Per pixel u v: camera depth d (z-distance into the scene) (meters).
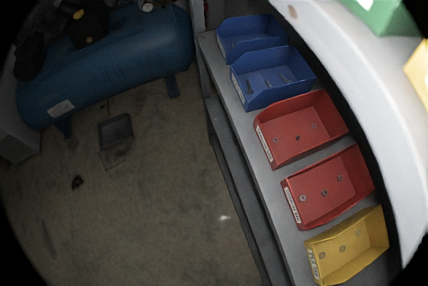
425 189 0.052
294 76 0.487
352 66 0.088
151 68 1.075
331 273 0.303
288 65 0.497
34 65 0.738
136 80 1.117
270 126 0.435
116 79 1.038
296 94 0.442
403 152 0.067
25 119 0.904
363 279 0.289
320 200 0.372
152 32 0.950
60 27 0.898
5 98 0.857
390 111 0.071
